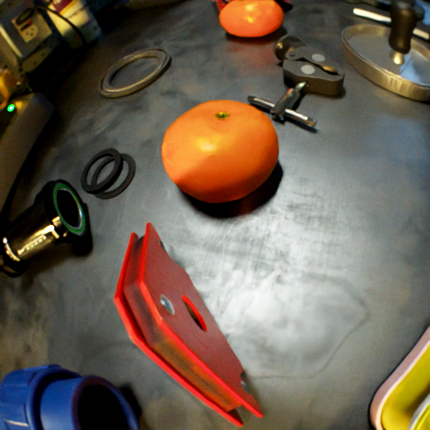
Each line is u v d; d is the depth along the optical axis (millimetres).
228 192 154
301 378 136
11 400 83
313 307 150
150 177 202
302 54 196
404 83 176
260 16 213
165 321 82
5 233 162
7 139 209
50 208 153
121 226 191
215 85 227
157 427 137
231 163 143
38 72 383
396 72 194
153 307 82
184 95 230
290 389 135
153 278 98
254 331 151
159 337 84
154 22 320
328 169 178
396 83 182
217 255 171
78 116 256
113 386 130
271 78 220
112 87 251
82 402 129
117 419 129
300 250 163
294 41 198
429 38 212
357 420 119
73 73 309
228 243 172
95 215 200
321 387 132
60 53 375
